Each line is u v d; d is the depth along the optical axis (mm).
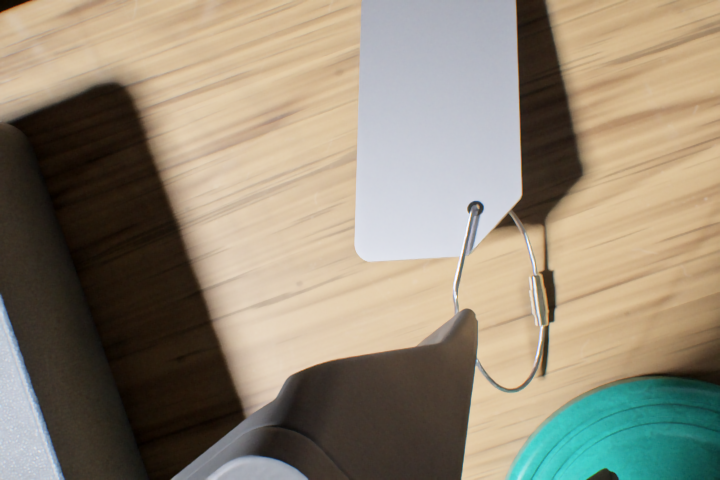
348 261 259
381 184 238
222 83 265
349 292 259
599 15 253
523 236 245
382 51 251
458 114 237
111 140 268
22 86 272
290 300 261
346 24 261
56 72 271
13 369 267
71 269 260
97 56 269
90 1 270
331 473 66
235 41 265
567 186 253
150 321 266
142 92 267
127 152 268
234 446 66
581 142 252
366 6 257
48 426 212
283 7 263
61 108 270
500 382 254
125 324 267
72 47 270
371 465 72
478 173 230
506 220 254
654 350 249
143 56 268
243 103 264
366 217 237
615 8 252
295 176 262
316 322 260
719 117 248
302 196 261
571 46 253
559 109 253
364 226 236
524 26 255
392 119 243
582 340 251
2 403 267
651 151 250
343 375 80
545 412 252
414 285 257
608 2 252
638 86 251
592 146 252
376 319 258
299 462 63
